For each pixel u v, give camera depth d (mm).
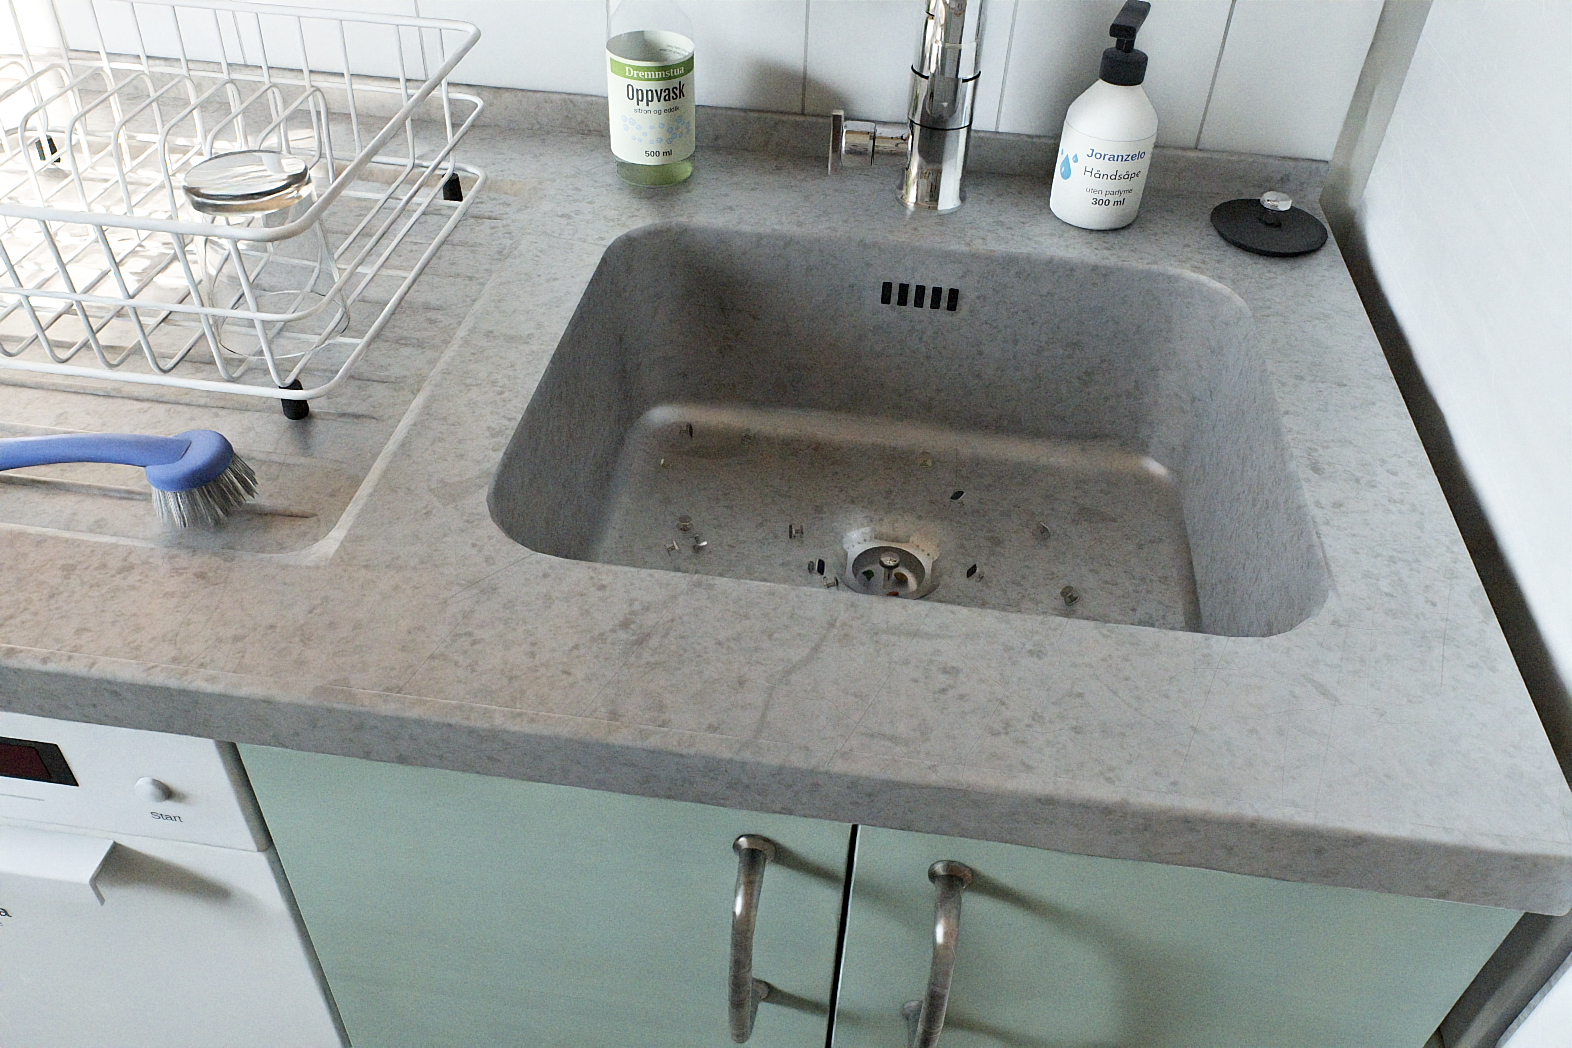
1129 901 586
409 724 543
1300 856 522
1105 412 949
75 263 834
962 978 648
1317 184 949
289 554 622
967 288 901
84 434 629
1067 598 849
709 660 574
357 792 611
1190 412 910
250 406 717
